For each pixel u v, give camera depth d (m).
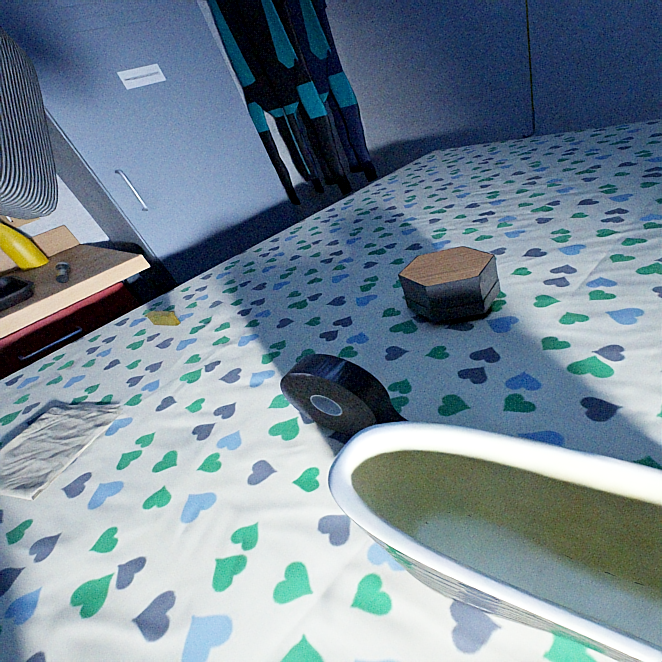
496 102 1.802
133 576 0.278
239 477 0.329
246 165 1.494
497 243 0.566
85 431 0.441
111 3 1.115
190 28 1.259
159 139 1.280
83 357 0.626
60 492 0.373
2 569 0.315
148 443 0.399
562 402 0.303
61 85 1.089
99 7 1.101
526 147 0.966
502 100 1.781
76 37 1.085
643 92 1.466
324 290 0.592
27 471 0.408
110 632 0.250
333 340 0.468
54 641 0.254
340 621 0.220
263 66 1.548
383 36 1.920
